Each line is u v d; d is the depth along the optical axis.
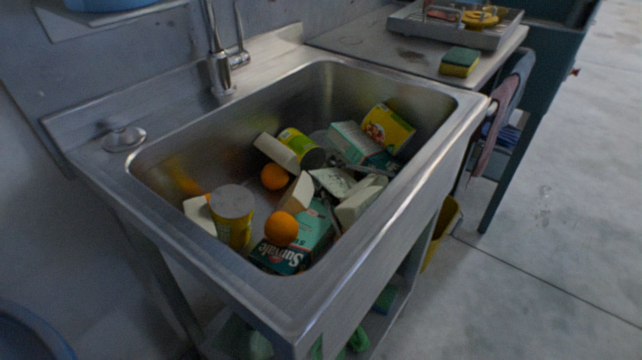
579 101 2.478
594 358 1.136
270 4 0.760
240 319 1.022
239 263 0.373
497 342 1.178
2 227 0.534
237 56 0.666
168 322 0.951
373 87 0.771
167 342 0.983
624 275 1.376
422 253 0.967
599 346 1.166
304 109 0.846
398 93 0.740
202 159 0.645
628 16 4.052
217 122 0.642
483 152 0.862
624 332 1.201
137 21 0.547
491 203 1.419
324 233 0.600
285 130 0.790
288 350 0.327
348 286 0.372
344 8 0.988
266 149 0.715
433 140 0.551
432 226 0.888
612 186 1.781
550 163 1.930
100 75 0.540
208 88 0.696
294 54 0.835
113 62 0.548
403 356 1.145
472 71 0.752
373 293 0.531
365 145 0.733
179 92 0.649
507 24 0.951
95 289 0.716
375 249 0.403
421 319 1.242
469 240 1.516
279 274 0.543
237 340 0.978
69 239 0.628
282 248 0.575
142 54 0.579
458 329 1.213
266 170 0.711
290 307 0.334
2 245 0.544
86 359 0.771
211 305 1.088
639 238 1.519
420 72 0.749
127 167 0.507
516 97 0.924
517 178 1.834
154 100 0.614
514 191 1.756
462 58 0.726
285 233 0.543
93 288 0.711
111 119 0.567
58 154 0.537
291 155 0.690
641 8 4.308
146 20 0.563
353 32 0.956
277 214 0.555
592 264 1.417
